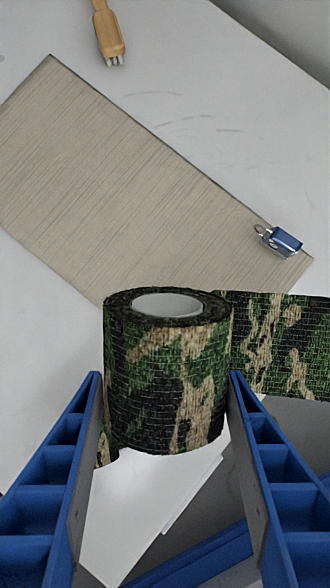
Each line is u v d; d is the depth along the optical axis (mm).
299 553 102
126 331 136
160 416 140
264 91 477
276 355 180
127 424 146
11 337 443
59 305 447
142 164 462
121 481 426
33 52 482
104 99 473
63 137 465
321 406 1264
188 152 468
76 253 450
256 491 116
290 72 479
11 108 469
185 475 426
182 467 427
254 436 145
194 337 134
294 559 103
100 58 481
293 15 482
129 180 460
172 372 135
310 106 474
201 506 1230
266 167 466
